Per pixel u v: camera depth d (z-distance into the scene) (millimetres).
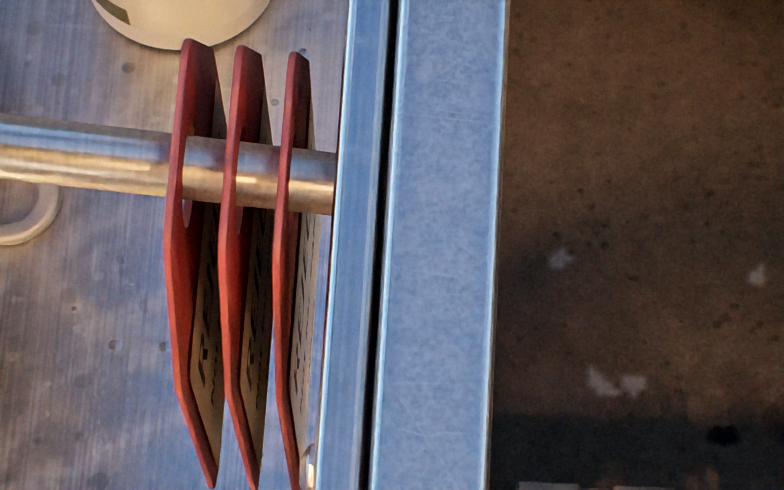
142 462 743
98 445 745
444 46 374
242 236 402
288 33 795
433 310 358
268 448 744
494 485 1635
